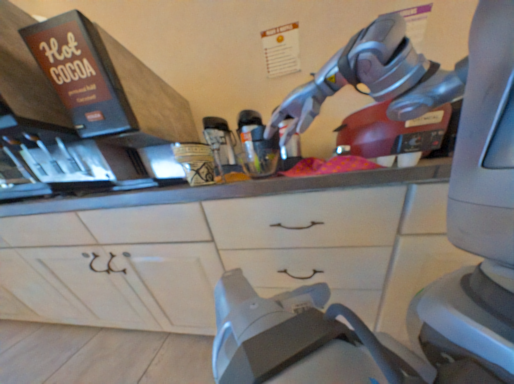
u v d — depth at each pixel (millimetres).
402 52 177
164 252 376
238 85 736
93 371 517
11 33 379
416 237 278
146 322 542
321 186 230
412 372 55
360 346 125
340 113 734
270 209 289
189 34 678
